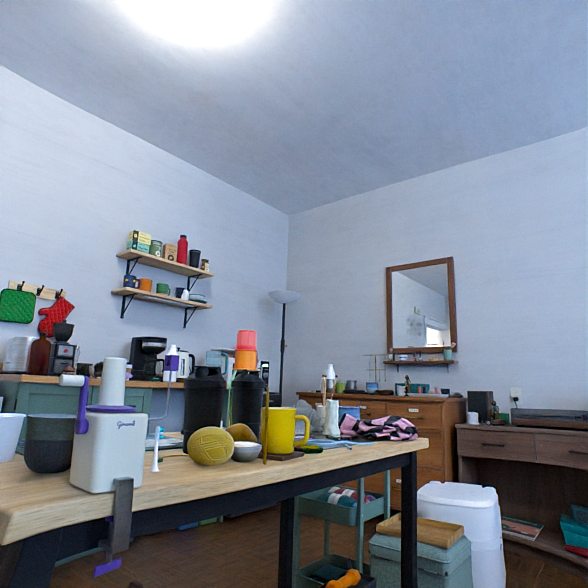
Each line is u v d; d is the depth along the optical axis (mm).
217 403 946
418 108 2689
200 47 2245
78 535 547
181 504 676
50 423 645
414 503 1320
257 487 812
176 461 821
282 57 2305
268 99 2661
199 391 933
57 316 2487
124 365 631
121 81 2516
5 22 2194
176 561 2044
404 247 3512
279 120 2871
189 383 941
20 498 516
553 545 2244
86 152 2784
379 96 2594
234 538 2412
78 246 2680
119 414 583
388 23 2051
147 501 591
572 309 2650
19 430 753
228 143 3165
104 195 2858
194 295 3175
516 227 2970
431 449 2609
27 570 500
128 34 2166
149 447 943
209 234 3558
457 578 1380
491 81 2408
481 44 2153
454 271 3203
